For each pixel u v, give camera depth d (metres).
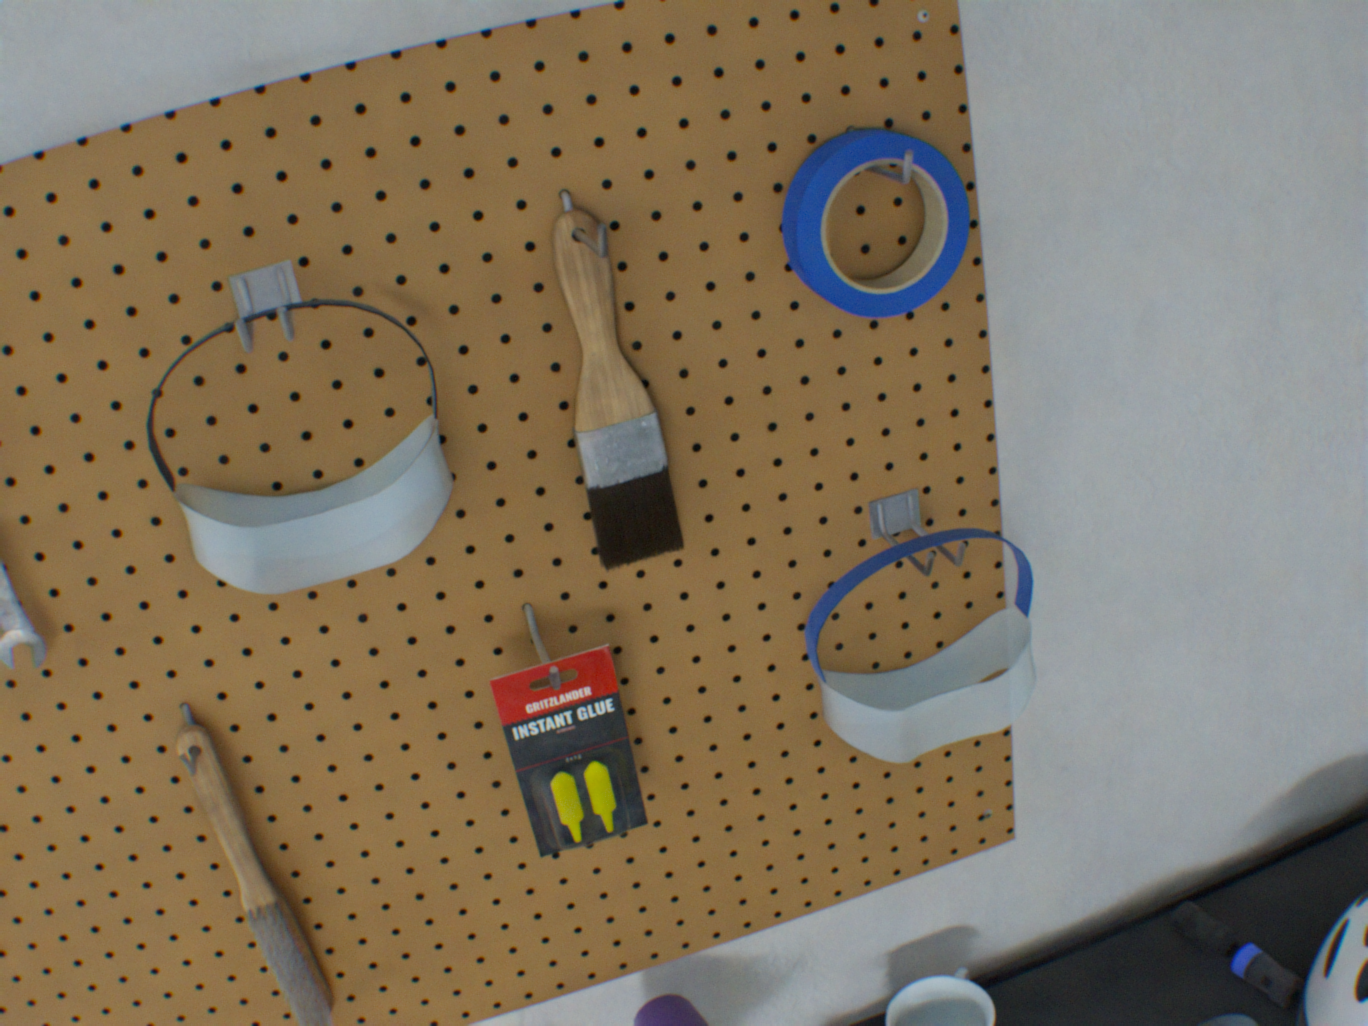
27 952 0.888
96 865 0.877
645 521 0.860
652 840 1.008
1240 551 1.101
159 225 0.722
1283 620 1.153
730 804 1.015
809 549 0.941
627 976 1.091
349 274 0.769
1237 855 1.273
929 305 0.890
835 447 0.914
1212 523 1.078
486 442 0.838
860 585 0.967
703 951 1.104
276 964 0.922
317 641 0.859
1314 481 1.096
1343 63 0.935
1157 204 0.938
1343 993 0.980
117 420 0.761
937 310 0.893
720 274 0.838
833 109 0.814
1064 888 1.208
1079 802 1.165
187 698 0.847
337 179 0.744
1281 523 1.103
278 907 0.907
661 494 0.858
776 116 0.805
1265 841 1.278
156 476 0.782
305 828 0.914
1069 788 1.153
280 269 0.750
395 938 0.976
